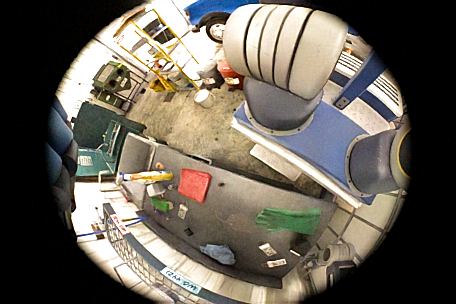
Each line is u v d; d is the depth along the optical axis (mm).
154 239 474
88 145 1045
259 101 174
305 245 301
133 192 738
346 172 158
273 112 172
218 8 951
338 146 174
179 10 1872
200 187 521
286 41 51
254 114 209
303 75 68
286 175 1062
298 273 349
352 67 152
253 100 181
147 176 463
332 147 178
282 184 1007
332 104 219
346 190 172
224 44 82
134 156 1011
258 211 442
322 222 338
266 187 453
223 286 272
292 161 236
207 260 412
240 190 483
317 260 162
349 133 167
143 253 181
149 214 631
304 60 56
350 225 291
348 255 91
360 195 134
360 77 96
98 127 1154
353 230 253
